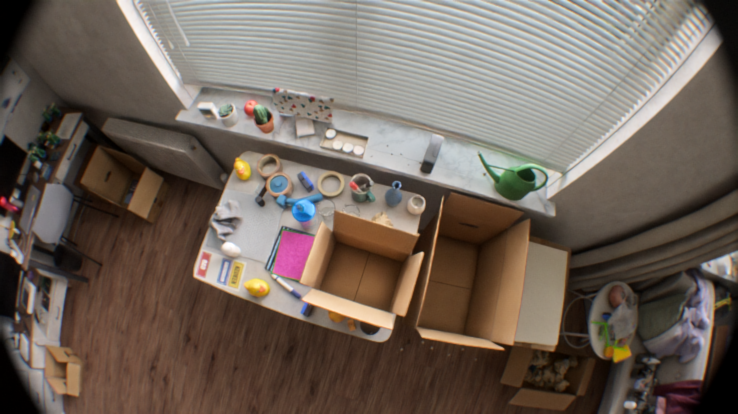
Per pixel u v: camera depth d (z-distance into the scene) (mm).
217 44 812
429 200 1376
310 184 1115
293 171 1188
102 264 1668
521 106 741
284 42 771
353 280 1038
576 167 859
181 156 1367
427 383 1520
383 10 610
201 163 1460
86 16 587
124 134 1344
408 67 764
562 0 421
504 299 1026
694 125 403
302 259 1058
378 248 970
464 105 831
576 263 1404
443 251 1474
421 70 762
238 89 1036
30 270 1132
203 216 1851
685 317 908
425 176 1060
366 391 1500
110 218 1813
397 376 1536
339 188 1139
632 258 1055
